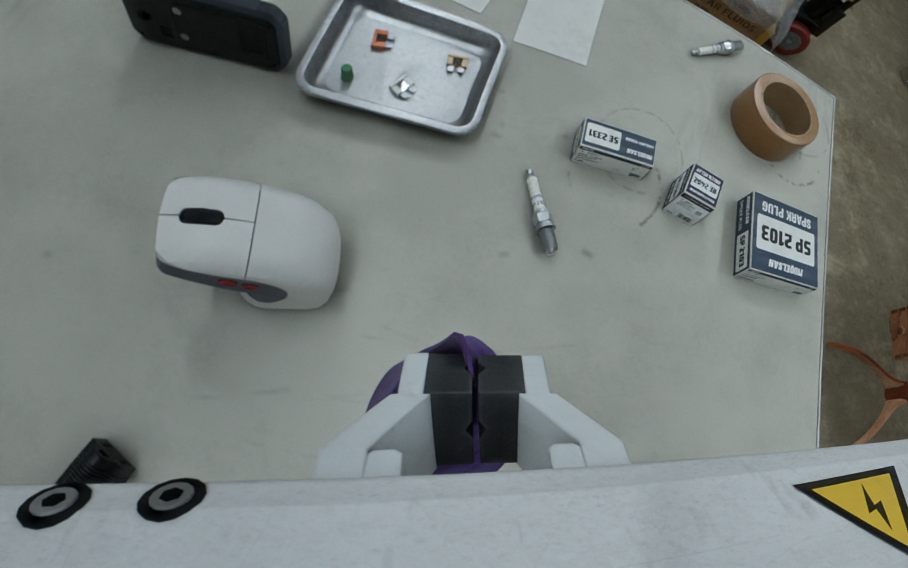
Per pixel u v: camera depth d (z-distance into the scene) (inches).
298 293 8.22
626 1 17.67
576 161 15.97
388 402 2.59
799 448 22.54
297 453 8.85
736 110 21.30
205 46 6.08
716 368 19.85
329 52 9.07
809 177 25.16
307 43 8.64
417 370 2.98
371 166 10.65
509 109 14.07
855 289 81.74
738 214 21.28
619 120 17.40
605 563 2.13
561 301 15.40
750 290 21.56
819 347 24.24
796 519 2.95
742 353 20.88
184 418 6.57
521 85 14.37
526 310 14.46
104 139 4.55
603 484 2.54
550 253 15.20
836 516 3.12
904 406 87.47
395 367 6.89
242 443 7.72
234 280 6.53
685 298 19.12
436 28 11.58
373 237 10.80
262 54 7.28
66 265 4.14
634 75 17.95
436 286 12.27
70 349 4.29
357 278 10.44
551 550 2.04
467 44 12.56
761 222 20.78
